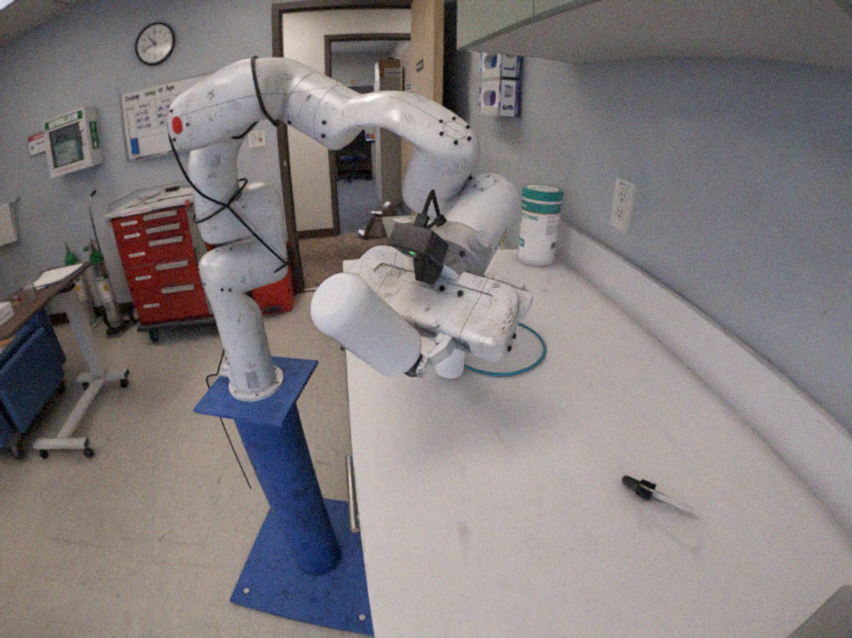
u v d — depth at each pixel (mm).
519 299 414
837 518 346
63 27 1509
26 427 1354
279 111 460
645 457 488
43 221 2149
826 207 375
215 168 561
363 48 6023
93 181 2164
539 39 642
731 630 271
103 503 1273
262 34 2036
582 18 449
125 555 1101
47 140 1774
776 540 348
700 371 634
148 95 2007
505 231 475
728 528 377
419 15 1868
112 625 854
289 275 2720
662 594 322
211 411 758
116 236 1925
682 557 356
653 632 289
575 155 996
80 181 2127
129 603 945
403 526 410
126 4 1624
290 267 2785
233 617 998
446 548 387
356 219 4780
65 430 1468
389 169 5098
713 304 620
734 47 400
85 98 1856
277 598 1070
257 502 1409
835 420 379
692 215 640
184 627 929
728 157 530
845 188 339
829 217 374
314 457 1635
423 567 367
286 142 2474
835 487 358
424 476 472
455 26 1803
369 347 342
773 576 309
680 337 680
